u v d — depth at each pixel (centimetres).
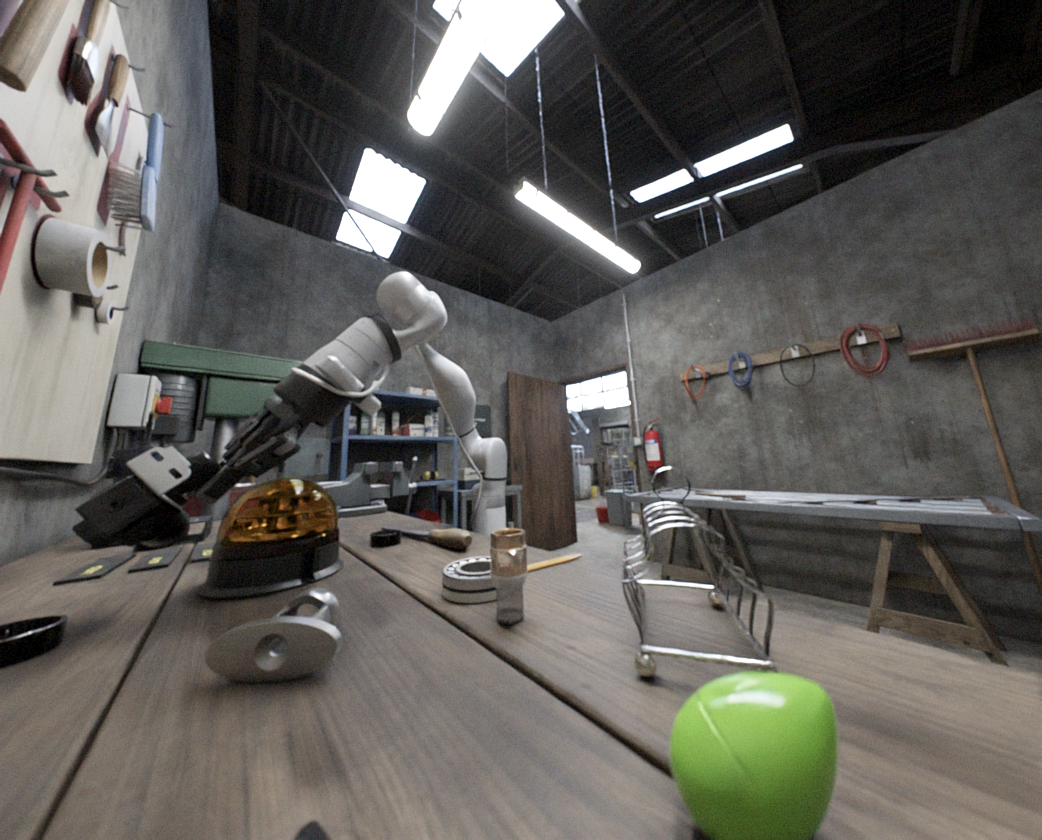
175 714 18.9
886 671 20.0
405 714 18.2
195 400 120.2
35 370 53.0
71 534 77.9
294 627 21.9
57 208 48.9
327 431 260.7
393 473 104.8
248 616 31.3
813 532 238.2
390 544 56.1
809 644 23.1
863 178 236.4
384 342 44.5
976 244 196.1
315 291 272.4
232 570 36.8
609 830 12.1
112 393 91.5
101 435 87.7
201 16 132.1
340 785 14.3
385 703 19.1
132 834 12.6
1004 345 179.9
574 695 19.1
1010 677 19.1
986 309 191.2
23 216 42.3
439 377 81.2
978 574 184.6
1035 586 171.3
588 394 1330.4
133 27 76.5
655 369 342.8
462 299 371.6
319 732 17.2
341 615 30.7
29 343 50.7
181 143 126.9
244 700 19.8
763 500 204.3
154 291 117.1
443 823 12.6
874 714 16.9
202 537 69.2
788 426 255.0
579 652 23.3
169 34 99.7
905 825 11.9
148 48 86.1
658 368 340.4
